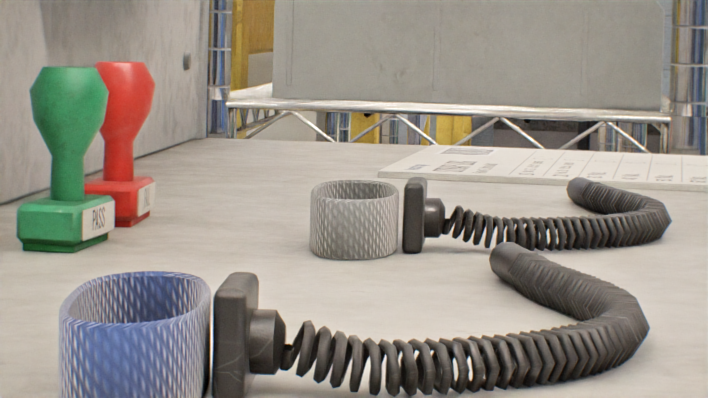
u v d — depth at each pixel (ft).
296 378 1.412
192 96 3.919
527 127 22.872
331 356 1.362
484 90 4.491
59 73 2.111
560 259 2.164
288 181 3.065
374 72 4.511
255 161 3.455
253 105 4.346
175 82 3.731
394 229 2.164
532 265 1.827
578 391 1.392
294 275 1.968
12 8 2.556
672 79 4.276
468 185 3.089
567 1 4.455
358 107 4.326
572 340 1.420
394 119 9.577
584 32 4.454
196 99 3.966
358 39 4.508
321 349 1.332
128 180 2.402
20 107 2.618
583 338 1.428
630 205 2.539
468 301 1.823
